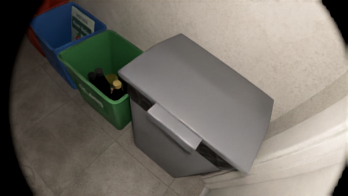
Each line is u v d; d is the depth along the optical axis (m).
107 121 0.739
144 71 0.308
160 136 0.415
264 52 0.379
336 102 0.268
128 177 0.639
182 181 0.693
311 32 0.289
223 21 0.390
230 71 0.388
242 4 0.338
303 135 0.288
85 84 0.536
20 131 0.581
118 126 0.689
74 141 0.646
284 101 0.428
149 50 0.336
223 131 0.286
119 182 0.618
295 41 0.321
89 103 0.726
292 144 0.302
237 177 0.494
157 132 0.408
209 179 0.656
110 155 0.663
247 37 0.381
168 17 0.476
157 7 0.474
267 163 0.367
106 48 0.703
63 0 0.725
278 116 0.471
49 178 0.539
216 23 0.404
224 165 0.297
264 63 0.397
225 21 0.387
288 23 0.307
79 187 0.562
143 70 0.309
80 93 0.702
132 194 0.608
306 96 0.380
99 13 0.657
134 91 0.320
